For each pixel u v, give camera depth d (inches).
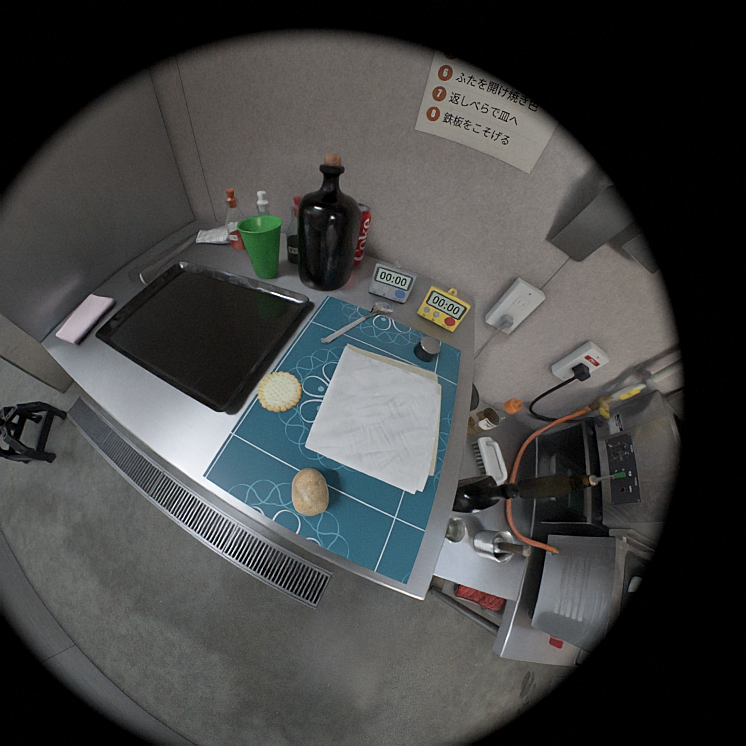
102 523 32.34
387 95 7.34
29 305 10.96
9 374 46.58
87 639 21.90
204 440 10.01
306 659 25.28
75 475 35.71
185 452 9.70
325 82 7.62
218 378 11.42
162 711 18.19
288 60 6.72
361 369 11.45
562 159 5.60
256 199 17.36
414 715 19.72
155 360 11.87
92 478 35.92
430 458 9.50
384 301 15.01
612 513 11.14
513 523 18.17
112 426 41.33
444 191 10.98
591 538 12.12
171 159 14.94
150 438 9.89
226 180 16.36
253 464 9.55
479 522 19.15
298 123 10.49
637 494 9.43
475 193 10.07
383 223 15.03
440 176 10.30
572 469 21.25
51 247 10.59
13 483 32.45
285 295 14.34
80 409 43.06
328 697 22.12
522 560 17.01
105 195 12.12
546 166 6.43
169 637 25.06
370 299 15.02
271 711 20.56
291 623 28.01
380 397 10.74
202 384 11.22
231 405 10.89
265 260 13.95
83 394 44.50
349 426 9.97
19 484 32.66
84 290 14.95
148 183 14.71
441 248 14.47
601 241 6.86
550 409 20.25
